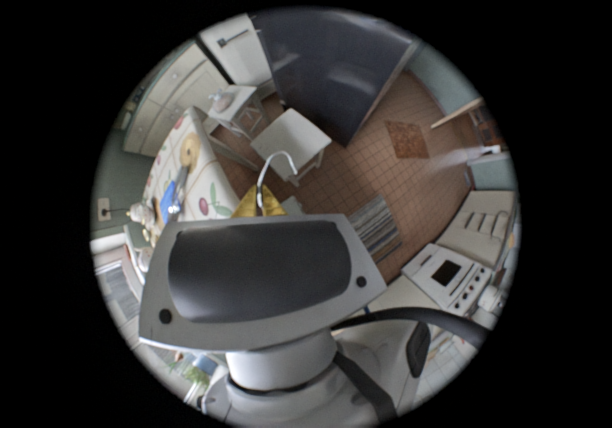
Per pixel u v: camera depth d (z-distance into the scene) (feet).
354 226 3.176
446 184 2.654
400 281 2.895
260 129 2.902
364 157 2.872
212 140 1.229
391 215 3.051
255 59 1.046
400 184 2.899
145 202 0.894
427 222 2.991
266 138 1.629
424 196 2.864
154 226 0.931
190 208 0.819
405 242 3.168
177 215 0.798
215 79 1.149
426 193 2.838
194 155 0.727
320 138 1.586
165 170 0.779
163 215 0.864
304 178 3.088
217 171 0.774
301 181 3.106
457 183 2.541
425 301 1.717
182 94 0.889
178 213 0.787
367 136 2.746
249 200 0.341
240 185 3.220
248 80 1.567
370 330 0.165
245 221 0.188
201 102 1.493
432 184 2.752
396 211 3.042
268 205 0.344
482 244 1.012
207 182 0.755
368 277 0.173
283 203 1.785
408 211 3.005
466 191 2.496
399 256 3.256
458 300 0.907
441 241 2.576
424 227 3.029
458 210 2.651
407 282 2.654
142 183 1.160
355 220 3.152
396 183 2.908
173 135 0.700
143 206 0.689
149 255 0.709
